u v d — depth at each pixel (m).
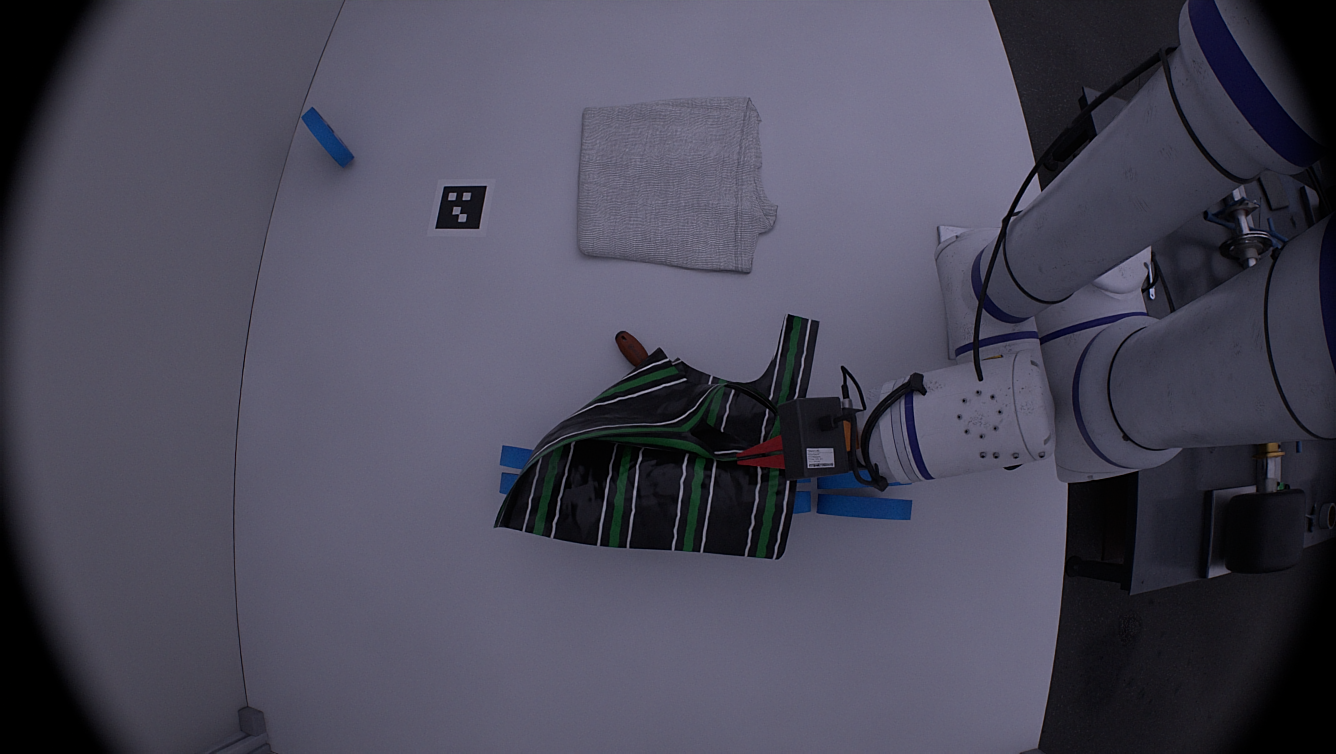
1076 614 1.598
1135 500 1.237
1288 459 1.229
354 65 0.951
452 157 0.908
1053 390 0.633
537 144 0.910
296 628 0.774
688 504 0.696
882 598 0.788
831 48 0.945
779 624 0.783
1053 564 0.790
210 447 0.755
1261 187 1.409
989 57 0.950
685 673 0.771
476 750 0.745
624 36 0.948
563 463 0.707
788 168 0.900
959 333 0.623
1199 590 1.587
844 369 0.615
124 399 0.560
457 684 0.765
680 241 0.862
